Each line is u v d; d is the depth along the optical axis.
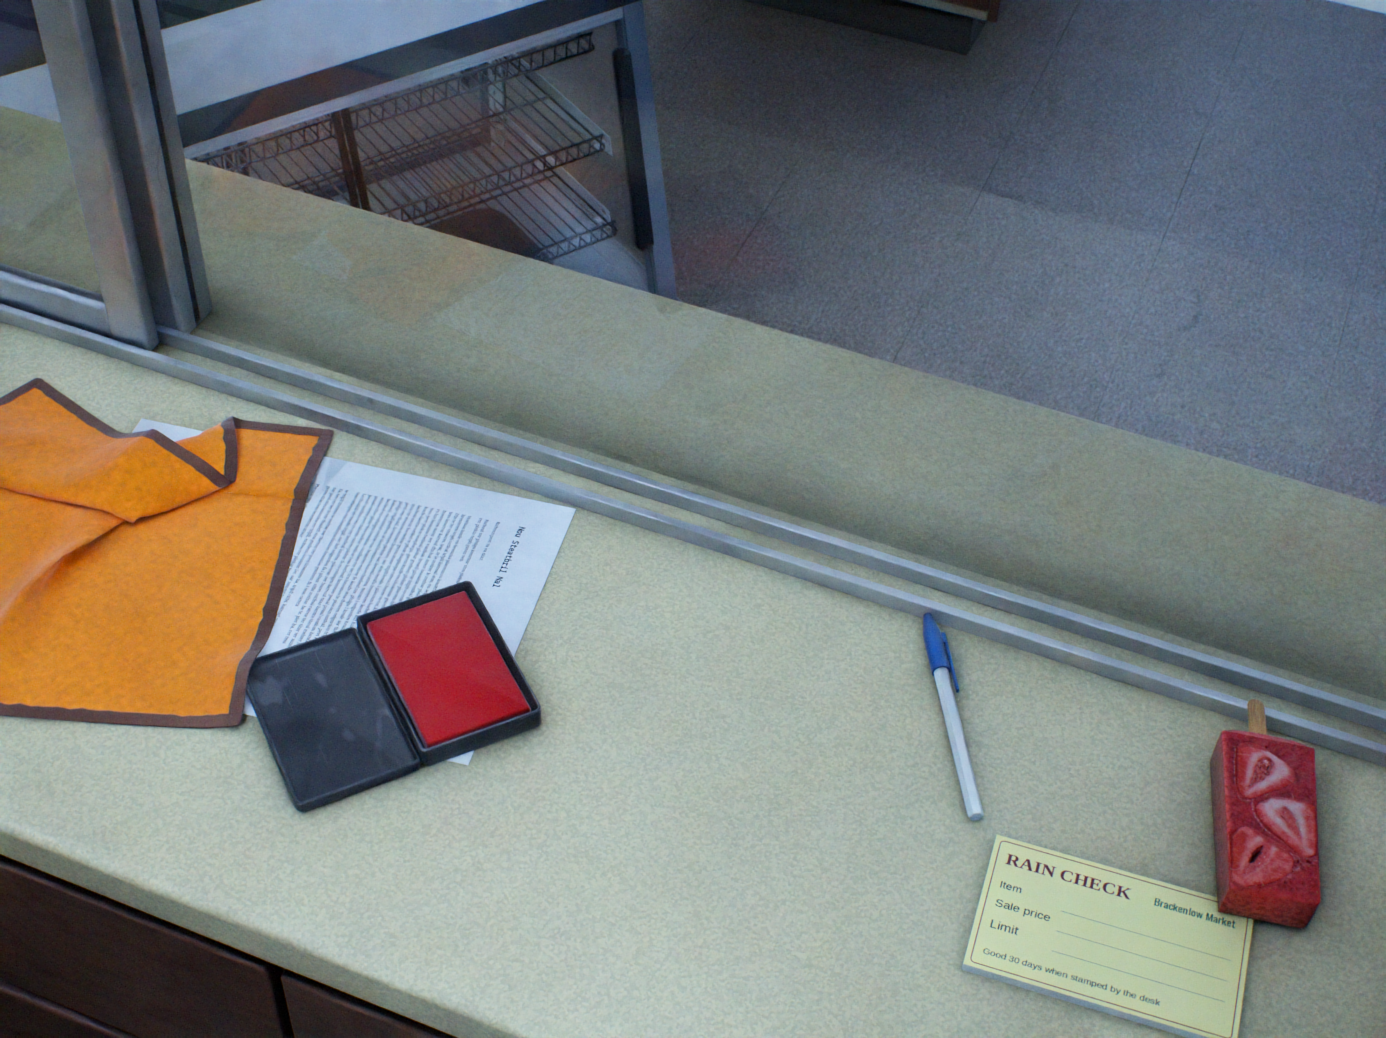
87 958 1.080
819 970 0.959
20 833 0.998
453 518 1.171
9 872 1.041
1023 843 1.012
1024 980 0.953
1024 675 1.103
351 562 1.142
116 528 1.151
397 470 1.200
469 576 1.138
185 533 1.151
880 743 1.063
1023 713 1.083
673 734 1.061
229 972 1.018
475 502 1.182
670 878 0.994
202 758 1.035
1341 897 1.003
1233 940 0.975
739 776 1.042
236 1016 1.054
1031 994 0.954
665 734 1.061
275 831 1.004
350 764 1.032
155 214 1.202
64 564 1.127
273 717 1.052
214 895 0.974
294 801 1.007
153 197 1.193
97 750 1.036
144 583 1.121
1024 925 0.976
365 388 1.254
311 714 1.055
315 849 0.997
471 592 1.113
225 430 1.202
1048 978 0.954
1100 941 0.971
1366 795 1.052
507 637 1.105
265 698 1.061
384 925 0.966
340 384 1.238
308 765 1.030
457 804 1.021
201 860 0.989
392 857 0.995
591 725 1.063
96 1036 1.149
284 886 0.980
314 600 1.119
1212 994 0.952
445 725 1.039
